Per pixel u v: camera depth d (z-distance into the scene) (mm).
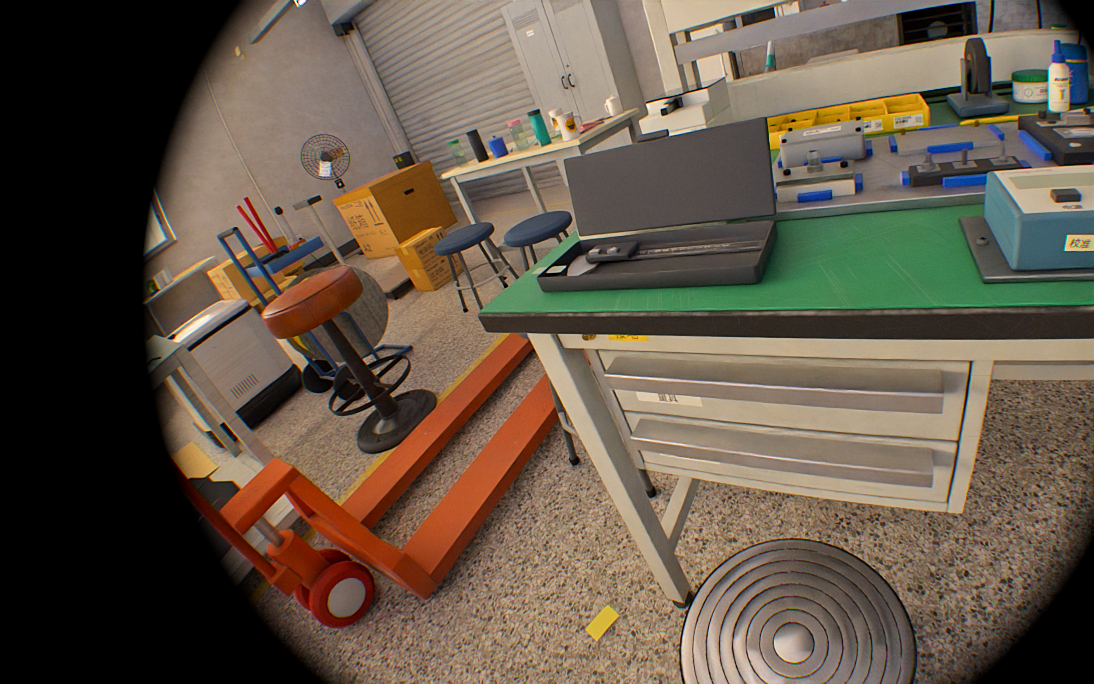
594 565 1008
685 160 476
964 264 327
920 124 648
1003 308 276
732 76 3149
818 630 585
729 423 537
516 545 1110
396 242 4230
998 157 425
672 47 917
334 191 5112
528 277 560
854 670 524
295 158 4680
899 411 385
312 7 4692
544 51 3785
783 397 430
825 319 334
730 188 464
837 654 549
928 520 872
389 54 4926
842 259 385
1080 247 261
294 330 1340
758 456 495
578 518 1137
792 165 600
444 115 5126
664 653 800
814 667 544
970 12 874
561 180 4963
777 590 653
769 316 352
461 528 1097
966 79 644
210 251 3899
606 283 456
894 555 835
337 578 955
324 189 5000
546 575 1015
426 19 4492
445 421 1527
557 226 1971
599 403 609
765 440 509
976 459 950
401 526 1259
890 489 491
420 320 2643
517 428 1390
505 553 1096
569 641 864
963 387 383
